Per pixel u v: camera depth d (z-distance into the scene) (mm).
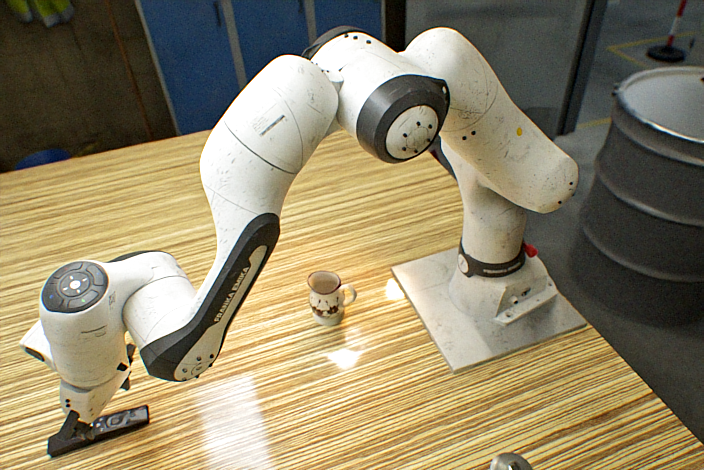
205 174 579
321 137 586
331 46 614
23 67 2740
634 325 2116
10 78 2753
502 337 976
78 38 2736
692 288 1958
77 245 1275
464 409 880
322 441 848
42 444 869
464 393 903
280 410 896
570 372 925
